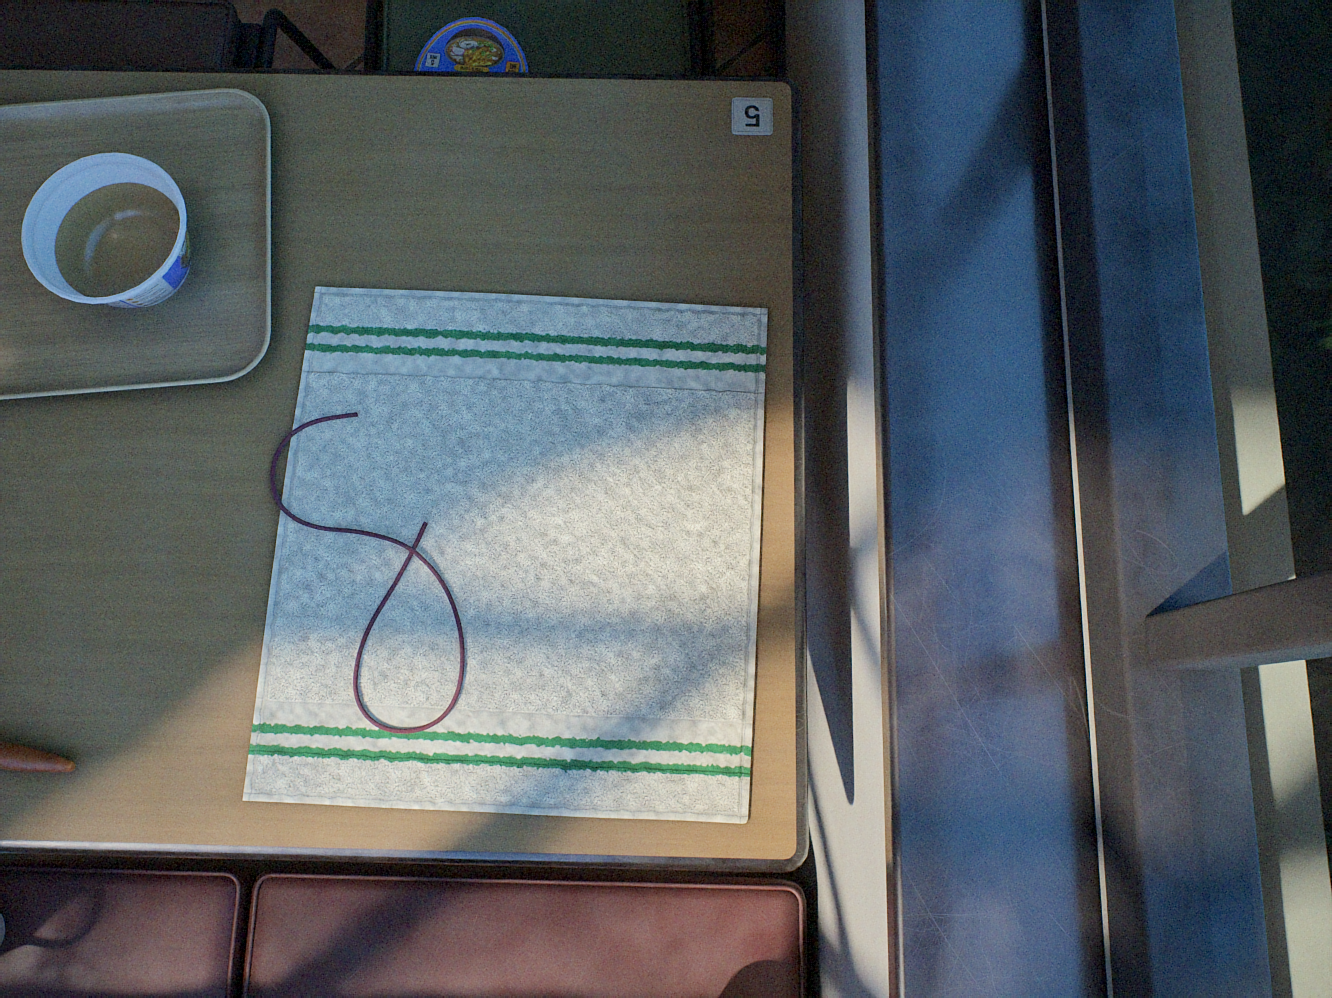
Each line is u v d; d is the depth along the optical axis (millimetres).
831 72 1204
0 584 943
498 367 981
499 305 994
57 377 981
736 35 1882
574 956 1138
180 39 1350
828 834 1112
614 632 925
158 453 969
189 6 1368
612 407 971
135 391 982
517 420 969
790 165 1029
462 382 978
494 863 894
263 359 988
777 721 911
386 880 1161
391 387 977
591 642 923
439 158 1034
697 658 920
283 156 1035
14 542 951
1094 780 677
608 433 966
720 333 986
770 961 1132
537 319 991
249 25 1409
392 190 1026
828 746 1125
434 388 976
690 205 1020
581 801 894
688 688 914
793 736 908
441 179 1028
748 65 1868
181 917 1146
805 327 1388
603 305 993
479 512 950
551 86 1050
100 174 965
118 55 1347
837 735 1068
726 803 892
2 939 1136
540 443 964
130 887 1155
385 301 996
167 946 1137
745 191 1023
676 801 893
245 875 1172
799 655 924
